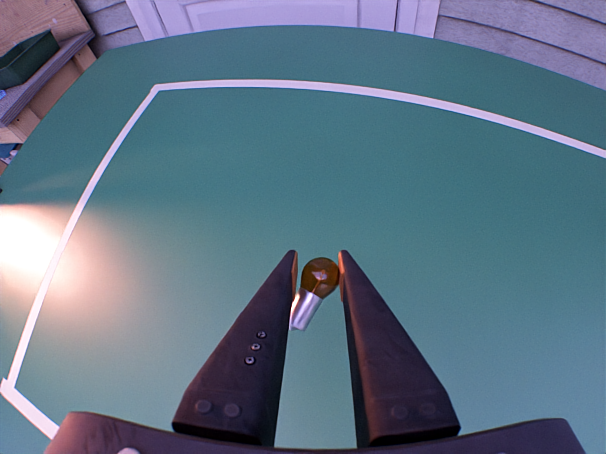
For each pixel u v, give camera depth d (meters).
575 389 0.200
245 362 0.080
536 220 0.294
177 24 0.830
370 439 0.058
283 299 0.119
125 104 0.479
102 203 0.364
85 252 0.328
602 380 0.197
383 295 0.276
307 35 0.520
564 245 0.275
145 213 0.346
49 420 0.224
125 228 0.339
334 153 0.361
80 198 0.376
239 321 0.102
